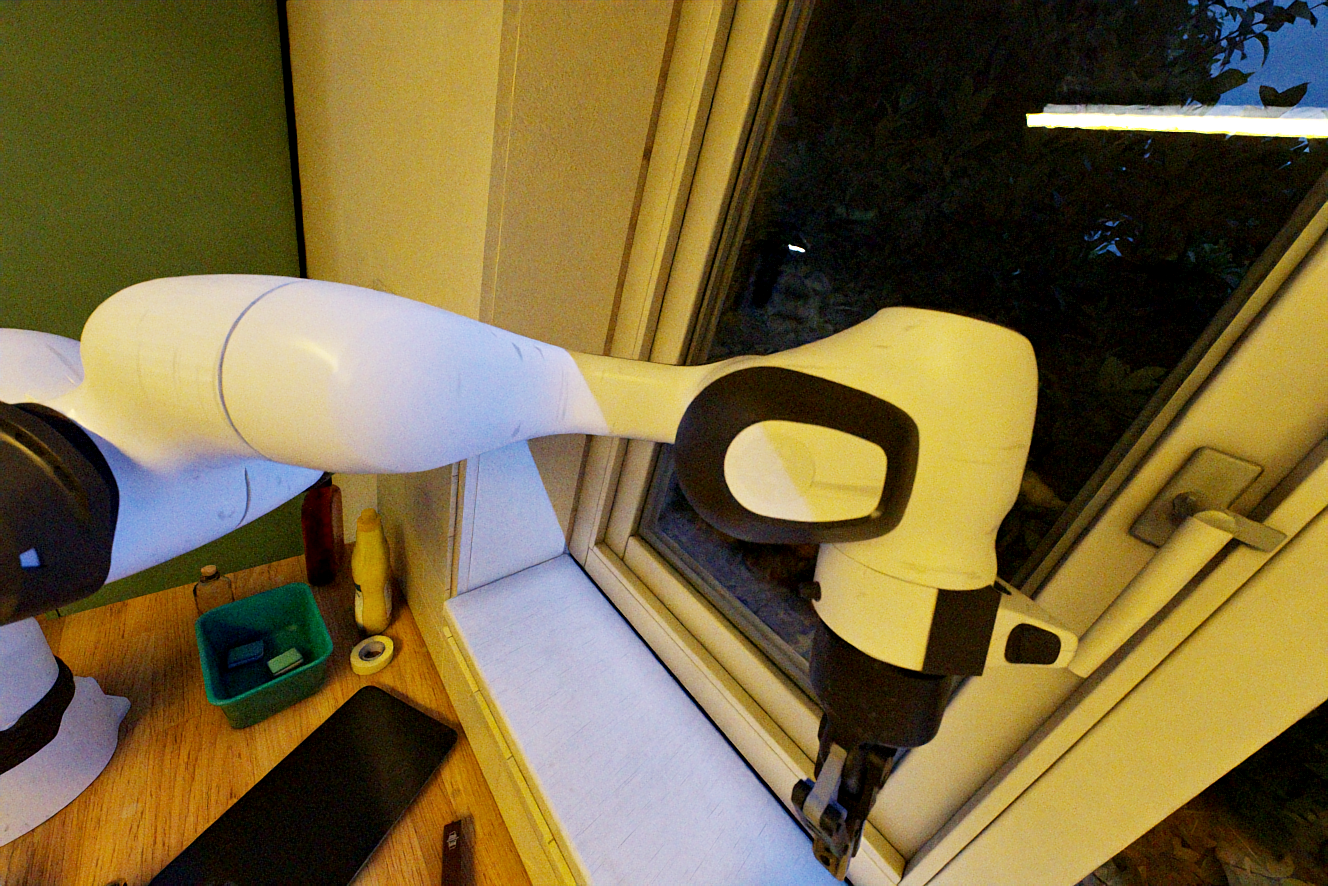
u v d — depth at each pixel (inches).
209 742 20.78
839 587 8.79
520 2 13.61
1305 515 8.35
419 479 24.54
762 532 7.54
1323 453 8.28
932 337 7.29
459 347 9.09
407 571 29.08
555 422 11.79
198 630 22.14
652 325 21.04
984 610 7.75
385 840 19.38
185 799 18.87
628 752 18.40
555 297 19.20
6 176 32.03
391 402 8.10
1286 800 39.54
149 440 8.49
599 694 20.33
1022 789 12.12
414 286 22.36
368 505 37.87
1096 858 11.15
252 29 36.73
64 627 23.44
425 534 24.97
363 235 28.44
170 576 50.15
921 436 7.39
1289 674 8.69
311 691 23.26
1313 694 8.52
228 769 20.10
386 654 25.97
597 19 15.31
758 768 18.91
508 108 14.69
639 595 23.51
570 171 17.10
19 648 15.60
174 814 18.39
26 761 16.53
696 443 7.60
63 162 33.39
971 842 13.26
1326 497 8.16
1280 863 39.39
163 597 26.19
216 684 21.11
